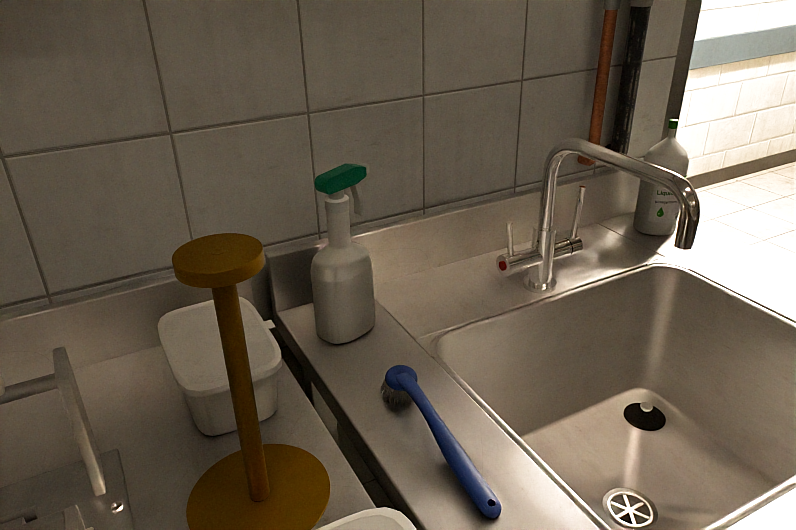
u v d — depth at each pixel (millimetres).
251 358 783
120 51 817
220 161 935
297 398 848
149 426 807
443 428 752
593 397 1230
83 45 796
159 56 840
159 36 831
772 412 1048
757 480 1077
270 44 901
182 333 835
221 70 884
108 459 743
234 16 864
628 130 1245
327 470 736
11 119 792
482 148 1152
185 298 953
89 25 790
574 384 1183
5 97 780
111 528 659
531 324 1056
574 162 1276
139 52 827
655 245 1220
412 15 984
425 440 775
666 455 1128
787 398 1018
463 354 1007
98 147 850
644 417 1201
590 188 1270
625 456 1127
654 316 1201
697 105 3562
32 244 861
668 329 1198
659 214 1232
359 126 1018
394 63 1003
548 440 1164
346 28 943
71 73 802
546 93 1171
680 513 1020
